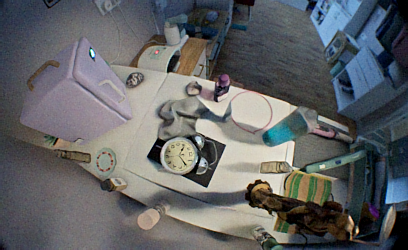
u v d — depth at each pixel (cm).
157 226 27.2
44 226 8.8
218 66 149.0
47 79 20.3
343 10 98.4
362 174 26.2
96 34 45.3
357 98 87.1
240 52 157.4
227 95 43.9
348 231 5.7
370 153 29.6
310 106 124.2
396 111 46.6
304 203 14.7
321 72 142.9
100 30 46.2
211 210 32.5
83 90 23.9
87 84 23.2
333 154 34.6
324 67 146.8
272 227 29.2
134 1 55.4
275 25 185.5
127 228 21.4
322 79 138.2
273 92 132.5
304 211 12.3
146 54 60.4
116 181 31.9
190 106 43.6
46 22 22.1
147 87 48.9
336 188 30.5
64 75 19.6
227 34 173.6
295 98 128.7
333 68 134.7
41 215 10.2
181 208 33.1
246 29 176.0
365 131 93.6
